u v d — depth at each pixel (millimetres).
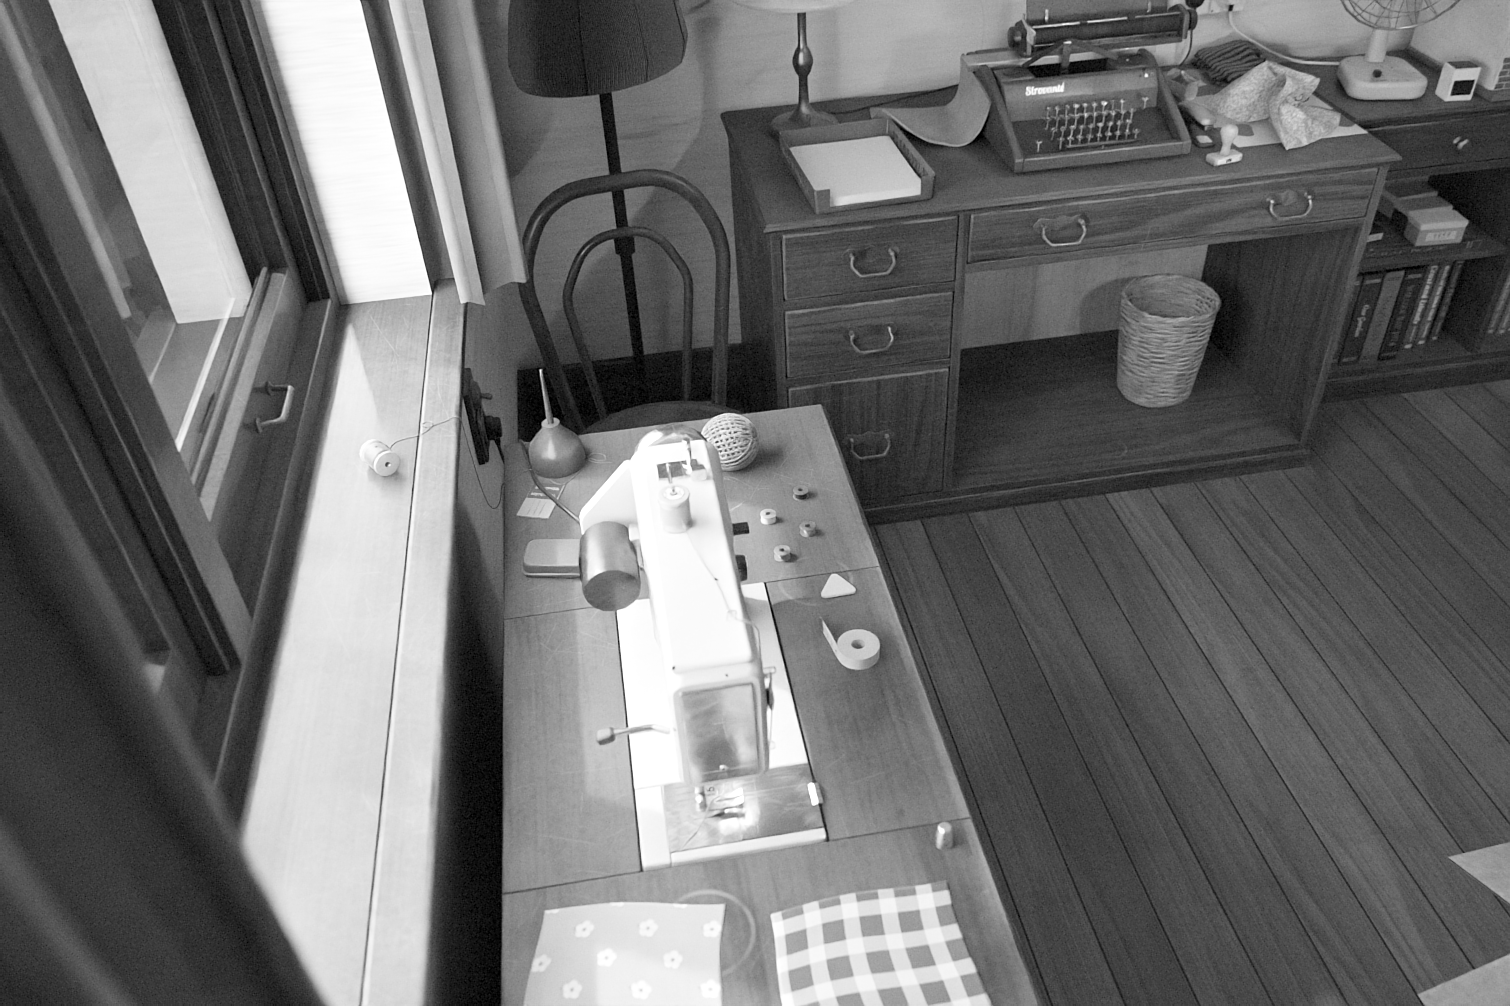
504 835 1208
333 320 1714
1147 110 2423
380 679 1181
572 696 1349
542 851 1192
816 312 2379
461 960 1330
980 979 1065
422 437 1500
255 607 1218
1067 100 2405
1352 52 2873
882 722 1300
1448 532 2640
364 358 1653
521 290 2131
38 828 307
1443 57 2726
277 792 1079
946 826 1162
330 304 1709
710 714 1073
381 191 1681
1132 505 2761
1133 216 2357
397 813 1055
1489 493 2736
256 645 1198
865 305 2387
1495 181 2854
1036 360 3122
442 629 1233
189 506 1072
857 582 1473
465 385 1991
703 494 1236
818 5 2283
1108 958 1901
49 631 288
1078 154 2332
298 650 1218
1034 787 2162
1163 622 2467
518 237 1678
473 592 1792
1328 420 2980
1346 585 2526
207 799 332
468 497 1877
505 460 1703
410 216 1709
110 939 337
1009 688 2347
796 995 1062
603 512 1367
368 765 1098
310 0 1517
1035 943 1927
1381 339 2967
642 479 1265
